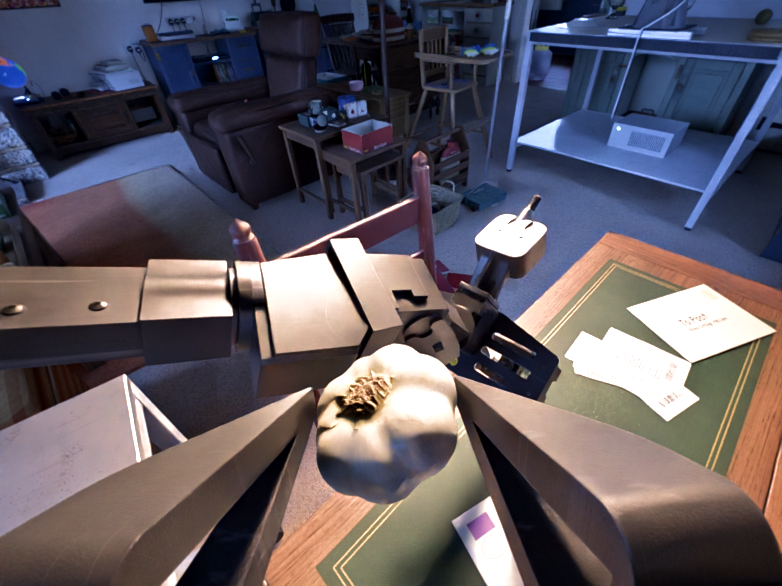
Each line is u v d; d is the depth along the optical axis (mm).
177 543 53
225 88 2579
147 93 3546
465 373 300
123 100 3446
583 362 485
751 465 381
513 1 4488
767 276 1748
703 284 594
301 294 175
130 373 1445
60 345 135
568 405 441
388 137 2055
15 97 3100
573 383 464
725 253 1898
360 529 350
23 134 3378
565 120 2950
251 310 162
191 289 159
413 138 2836
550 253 1955
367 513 360
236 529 81
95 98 3290
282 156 2355
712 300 565
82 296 144
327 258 200
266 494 88
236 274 167
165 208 2507
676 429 413
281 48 2395
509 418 79
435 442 96
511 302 1676
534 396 266
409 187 2634
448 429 99
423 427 95
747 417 421
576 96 3267
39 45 3204
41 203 2642
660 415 426
